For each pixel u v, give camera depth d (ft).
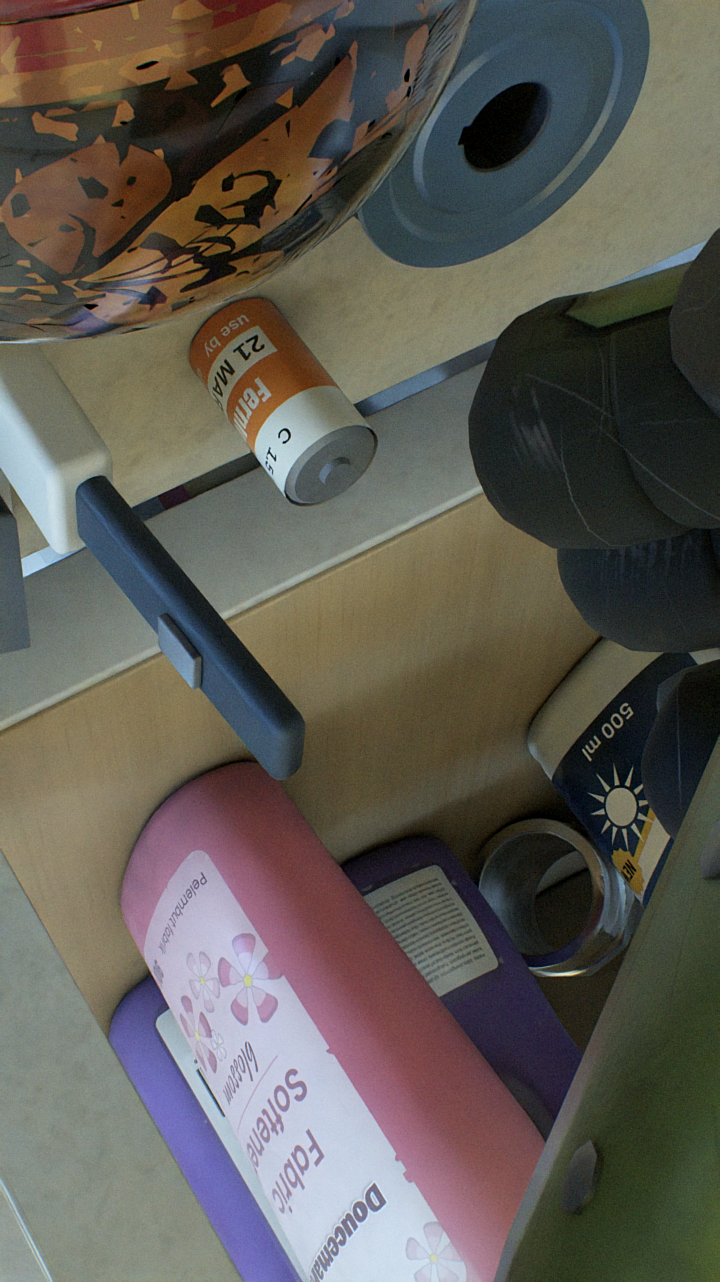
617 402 0.311
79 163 0.650
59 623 1.590
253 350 1.399
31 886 1.775
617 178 1.590
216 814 1.749
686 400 0.302
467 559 1.761
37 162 0.646
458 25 0.738
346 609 1.702
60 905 1.843
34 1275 4.623
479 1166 1.545
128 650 1.577
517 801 2.357
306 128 0.686
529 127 1.323
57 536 1.139
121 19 0.610
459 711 2.031
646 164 1.599
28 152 0.641
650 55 1.483
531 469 0.323
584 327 0.321
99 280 0.717
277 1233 1.941
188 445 1.539
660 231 1.694
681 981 0.168
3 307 0.731
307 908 1.690
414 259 1.348
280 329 1.416
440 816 2.245
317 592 1.647
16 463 1.144
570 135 1.339
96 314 0.748
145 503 2.060
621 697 2.058
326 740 1.896
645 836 2.041
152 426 1.491
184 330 1.421
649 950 0.179
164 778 1.758
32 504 1.151
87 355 1.379
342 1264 1.626
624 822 2.062
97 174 0.656
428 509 1.668
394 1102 1.579
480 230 1.372
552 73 1.273
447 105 1.237
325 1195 1.626
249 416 1.391
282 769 1.047
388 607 1.746
